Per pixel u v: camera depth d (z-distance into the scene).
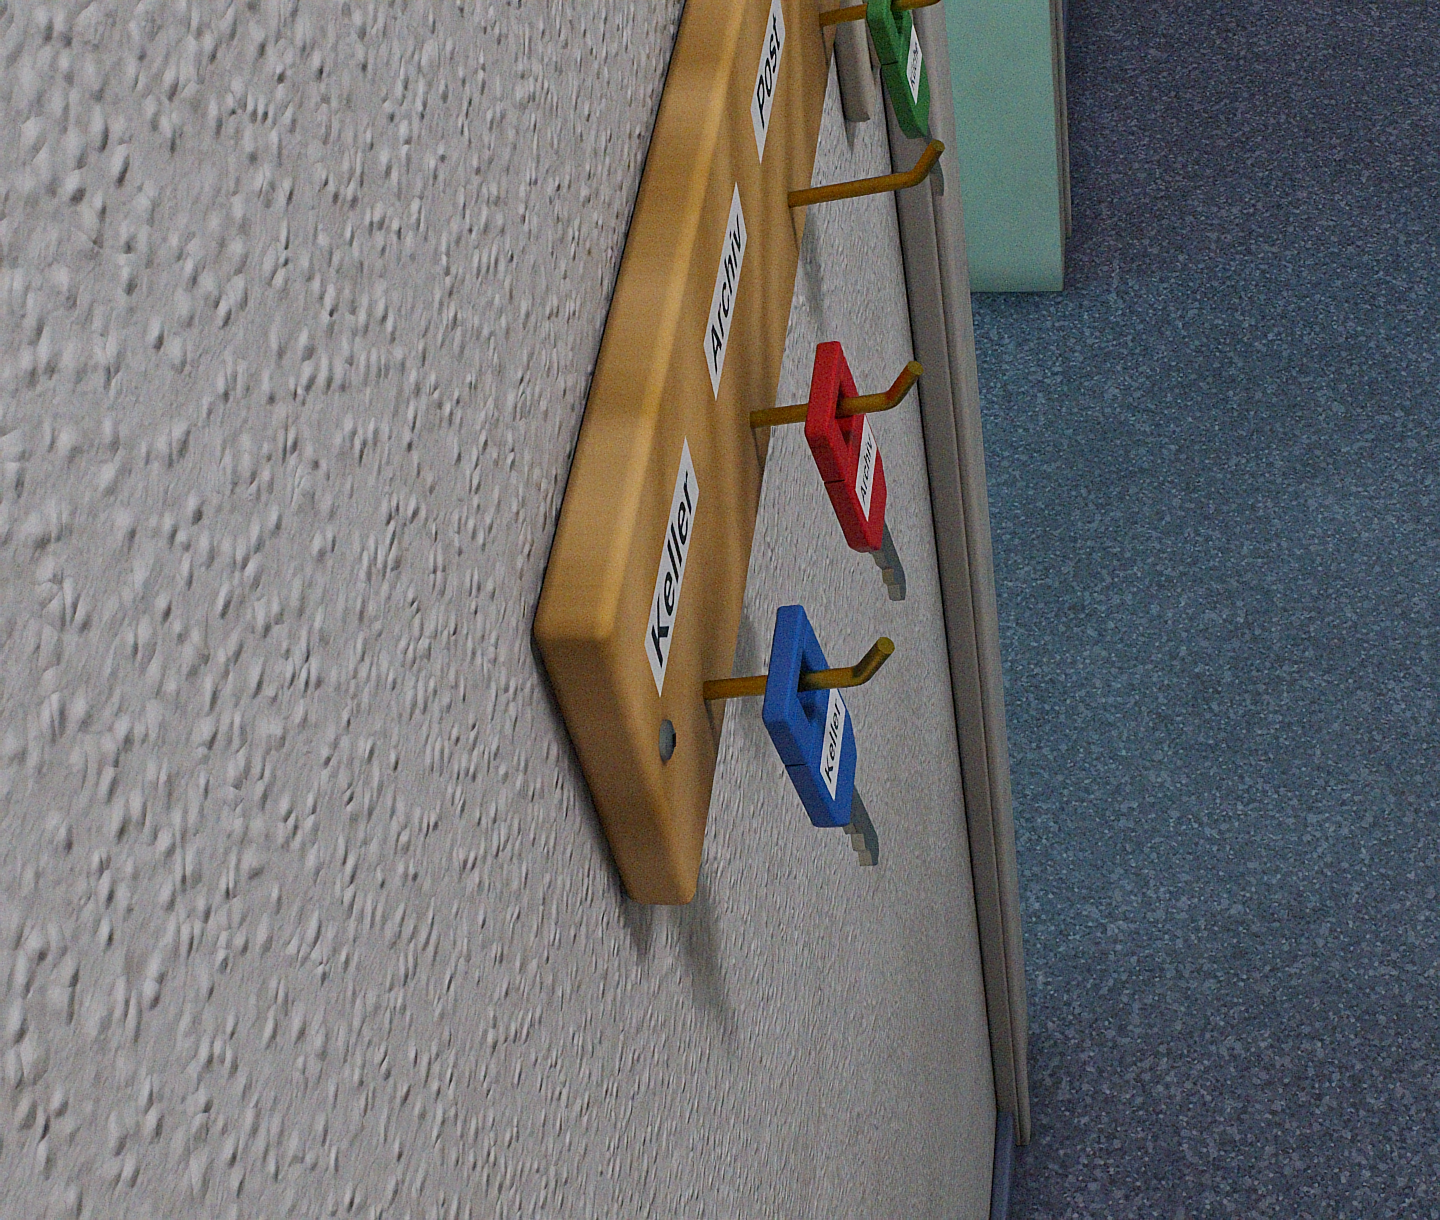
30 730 0.192
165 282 0.218
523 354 0.344
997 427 1.981
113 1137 0.207
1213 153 2.185
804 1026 0.633
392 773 0.286
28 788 0.191
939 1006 1.049
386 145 0.281
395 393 0.286
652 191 0.413
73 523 0.199
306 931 0.256
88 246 0.201
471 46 0.316
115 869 0.208
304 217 0.254
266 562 0.244
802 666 0.416
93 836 0.204
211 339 0.229
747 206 0.457
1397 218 2.079
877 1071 0.808
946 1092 1.094
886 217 0.812
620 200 0.406
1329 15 2.306
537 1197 0.355
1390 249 2.052
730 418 0.441
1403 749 1.681
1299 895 1.612
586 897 0.385
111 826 0.207
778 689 0.401
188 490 0.224
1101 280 2.087
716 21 0.447
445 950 0.308
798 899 0.619
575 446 0.376
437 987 0.304
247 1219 0.238
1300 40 2.285
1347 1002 1.547
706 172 0.417
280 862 0.249
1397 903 1.593
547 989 0.360
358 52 0.270
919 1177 0.968
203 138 0.226
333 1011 0.265
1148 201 2.152
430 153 0.298
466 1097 0.317
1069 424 1.969
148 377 0.214
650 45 0.429
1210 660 1.769
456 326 0.311
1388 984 1.551
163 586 0.218
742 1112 0.536
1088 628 1.812
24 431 0.190
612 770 0.375
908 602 0.893
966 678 1.079
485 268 0.324
